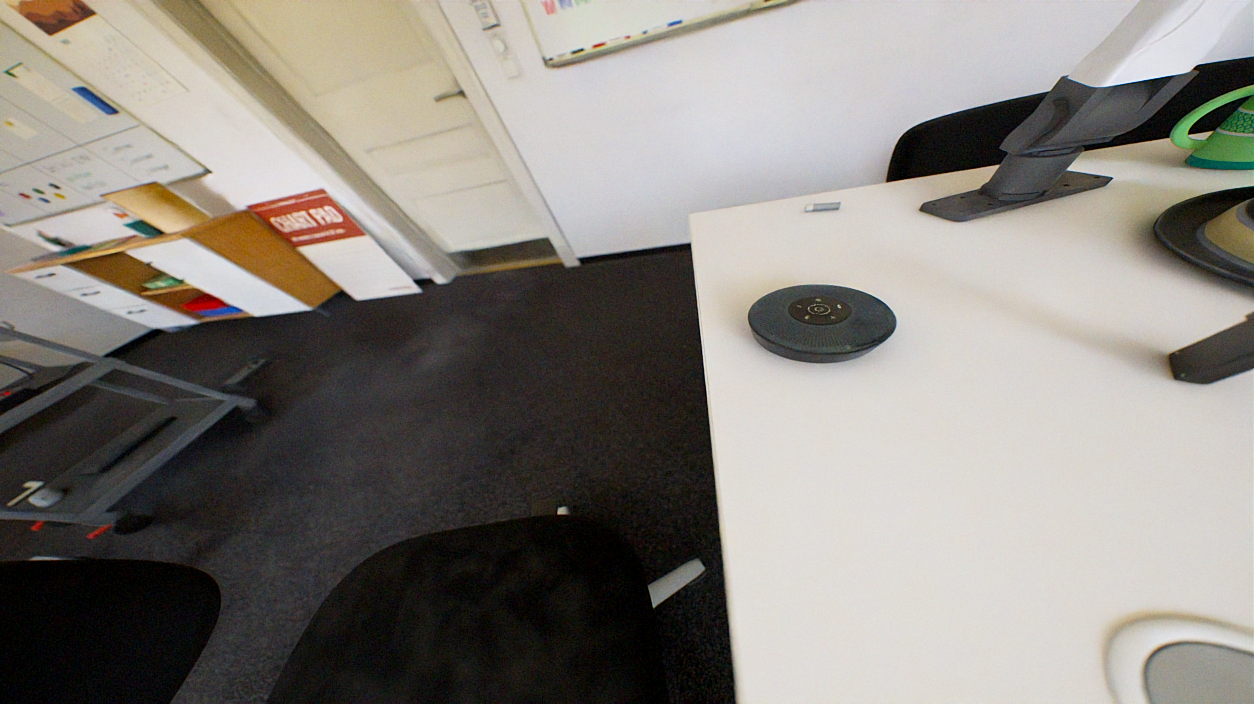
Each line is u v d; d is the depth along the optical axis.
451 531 0.469
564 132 1.372
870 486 0.207
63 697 0.252
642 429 1.029
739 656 0.162
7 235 2.081
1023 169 0.380
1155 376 0.223
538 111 1.309
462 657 0.344
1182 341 0.237
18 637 0.241
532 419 1.152
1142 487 0.180
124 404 1.846
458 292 2.075
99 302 2.142
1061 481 0.189
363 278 2.149
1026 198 0.398
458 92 1.331
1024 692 0.138
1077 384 0.229
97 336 2.351
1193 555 0.157
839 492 0.208
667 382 1.155
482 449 1.097
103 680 0.269
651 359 1.260
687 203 1.623
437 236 2.067
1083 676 0.138
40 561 0.265
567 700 0.307
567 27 1.075
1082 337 0.256
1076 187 0.397
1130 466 0.188
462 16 1.080
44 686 0.246
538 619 0.356
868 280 0.360
